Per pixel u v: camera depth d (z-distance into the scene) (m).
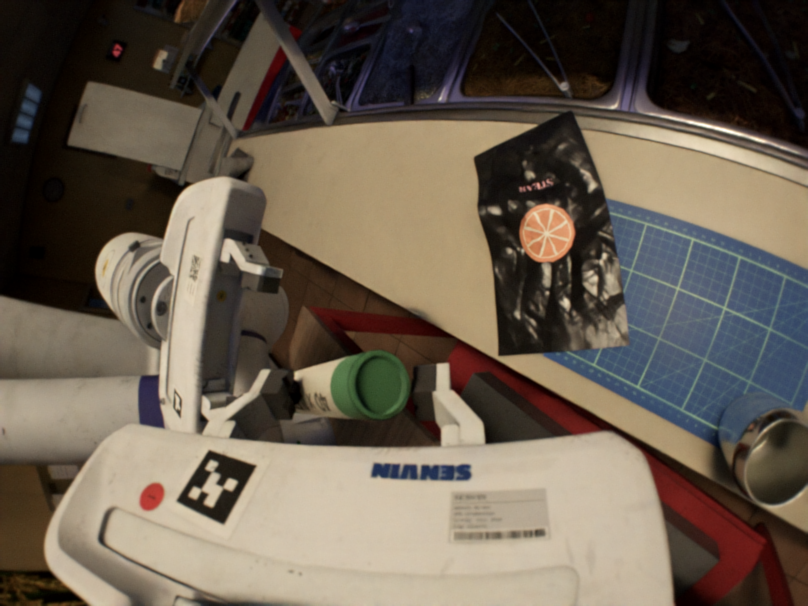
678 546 0.550
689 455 0.229
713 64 0.278
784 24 0.177
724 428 0.186
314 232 0.689
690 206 0.250
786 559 0.420
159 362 0.456
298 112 1.034
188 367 0.203
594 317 0.308
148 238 0.281
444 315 0.444
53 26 1.381
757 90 0.243
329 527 0.076
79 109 1.357
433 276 0.463
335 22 1.051
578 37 0.394
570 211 0.334
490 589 0.059
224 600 0.059
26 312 0.297
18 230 2.363
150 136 1.729
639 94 0.343
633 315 0.284
